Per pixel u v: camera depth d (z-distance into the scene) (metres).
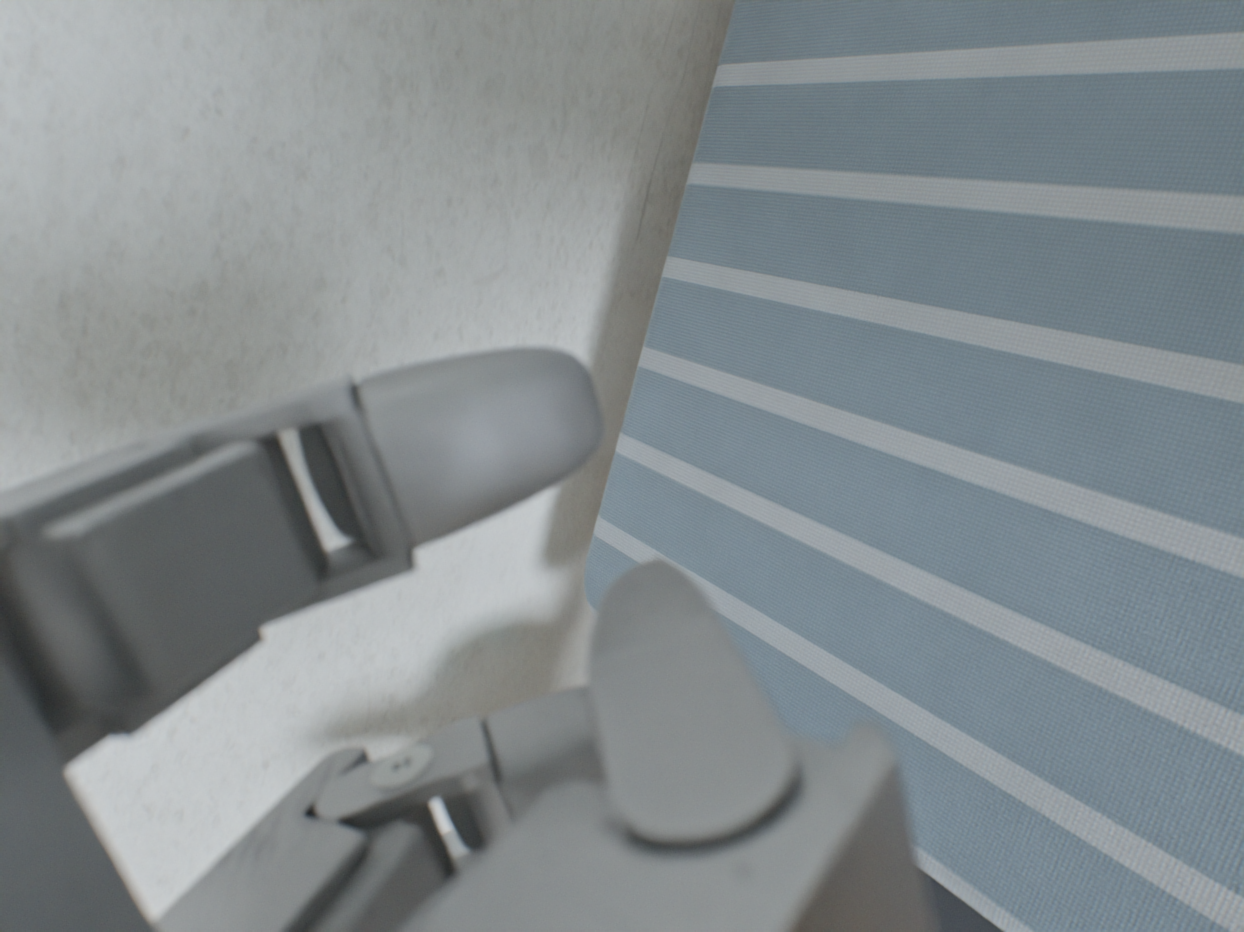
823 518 0.312
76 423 0.293
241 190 0.304
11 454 0.283
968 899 0.263
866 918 0.051
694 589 0.088
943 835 0.269
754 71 0.354
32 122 0.260
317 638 0.384
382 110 0.329
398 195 0.344
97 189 0.276
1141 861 0.227
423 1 0.326
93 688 0.082
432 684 0.438
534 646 0.479
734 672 0.069
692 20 0.414
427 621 0.422
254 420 0.098
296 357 0.337
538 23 0.361
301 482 0.355
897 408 0.292
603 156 0.405
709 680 0.069
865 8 0.314
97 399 0.295
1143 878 0.226
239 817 0.386
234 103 0.294
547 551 0.462
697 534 0.359
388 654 0.413
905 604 0.284
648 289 0.451
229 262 0.309
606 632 0.087
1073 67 0.256
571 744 0.119
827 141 0.323
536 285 0.402
